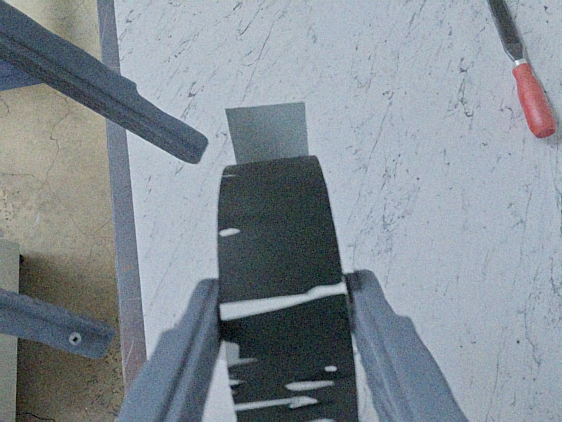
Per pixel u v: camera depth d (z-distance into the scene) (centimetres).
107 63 52.2
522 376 37.3
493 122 47.1
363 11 54.0
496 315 39.3
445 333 38.9
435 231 42.6
